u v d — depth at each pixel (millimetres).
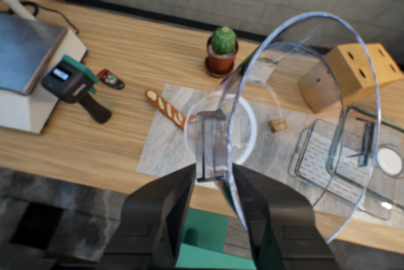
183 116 464
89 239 1163
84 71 322
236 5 1513
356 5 1327
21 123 406
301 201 67
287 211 65
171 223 97
